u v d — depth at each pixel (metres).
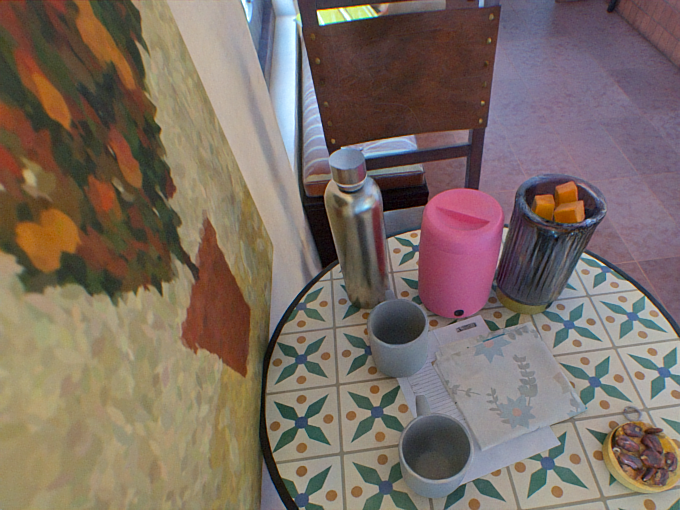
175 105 0.372
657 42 2.648
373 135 0.940
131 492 0.240
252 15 1.426
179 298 0.330
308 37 0.762
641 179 1.920
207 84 0.555
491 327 0.552
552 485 0.437
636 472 0.427
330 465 0.454
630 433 0.444
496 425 0.470
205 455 0.337
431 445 0.451
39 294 0.194
